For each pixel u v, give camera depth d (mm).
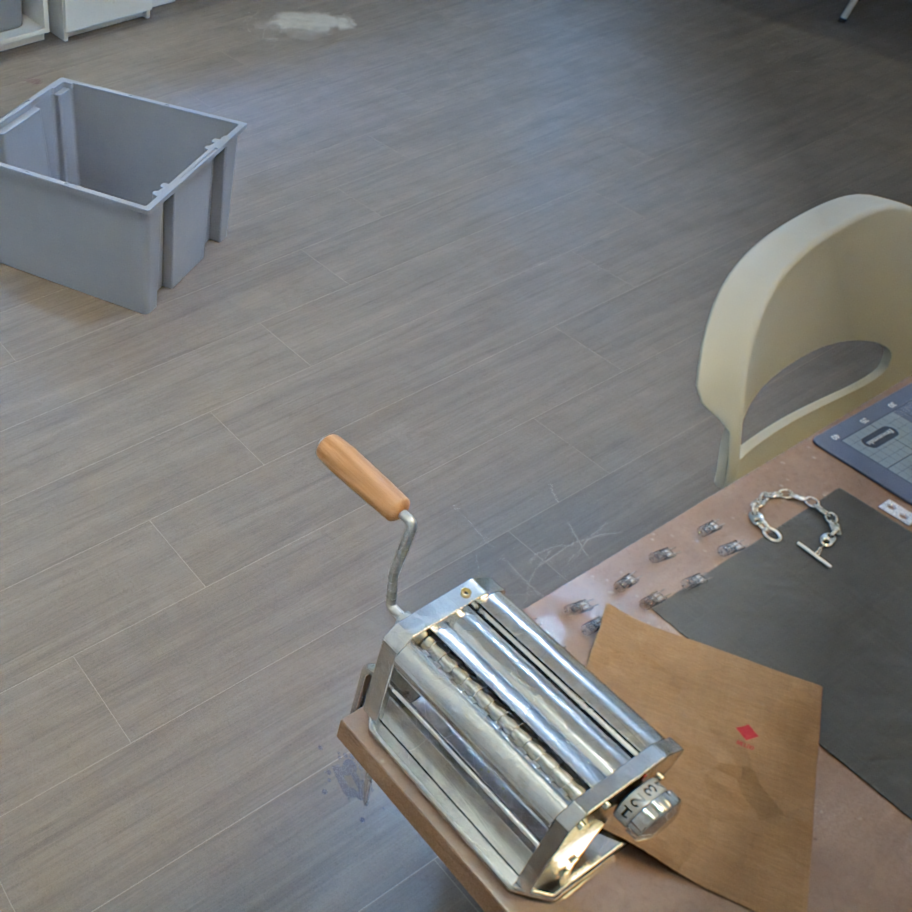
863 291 1298
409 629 753
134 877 1489
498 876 736
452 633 759
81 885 1484
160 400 2264
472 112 3200
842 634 881
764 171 2852
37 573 1918
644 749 673
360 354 2348
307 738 1639
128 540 1967
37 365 2377
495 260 2598
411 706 778
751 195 2764
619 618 898
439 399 2221
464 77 3387
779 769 794
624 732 691
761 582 926
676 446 2080
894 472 1014
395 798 814
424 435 2140
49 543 1972
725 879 735
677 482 2007
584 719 700
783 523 976
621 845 746
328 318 2454
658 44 3501
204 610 1836
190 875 1487
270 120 3229
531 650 743
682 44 3491
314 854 1501
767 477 1022
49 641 1803
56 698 1717
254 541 1950
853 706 830
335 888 1463
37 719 1689
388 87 3360
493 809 731
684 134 3030
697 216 2701
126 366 2358
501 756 688
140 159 2773
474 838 755
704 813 771
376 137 3111
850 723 819
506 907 730
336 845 1509
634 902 728
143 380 2318
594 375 2254
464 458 2085
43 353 2409
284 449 2130
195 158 2666
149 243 2345
